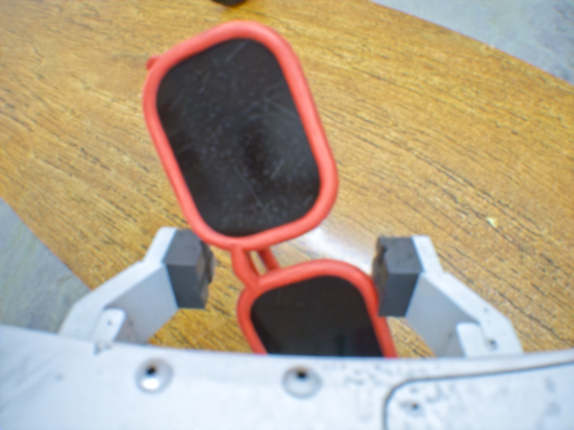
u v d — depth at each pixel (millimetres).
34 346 59
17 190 339
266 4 348
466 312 76
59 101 366
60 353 58
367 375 57
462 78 282
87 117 347
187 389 54
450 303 80
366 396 53
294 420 50
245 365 59
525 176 248
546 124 256
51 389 52
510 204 245
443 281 85
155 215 296
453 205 253
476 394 52
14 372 54
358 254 256
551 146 251
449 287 83
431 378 55
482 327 72
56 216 317
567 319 213
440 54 293
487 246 240
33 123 365
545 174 245
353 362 59
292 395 53
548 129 255
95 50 380
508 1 302
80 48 388
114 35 381
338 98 297
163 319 97
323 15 329
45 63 396
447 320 83
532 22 290
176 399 52
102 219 305
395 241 98
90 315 75
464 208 251
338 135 286
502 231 240
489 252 238
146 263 91
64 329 71
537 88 267
